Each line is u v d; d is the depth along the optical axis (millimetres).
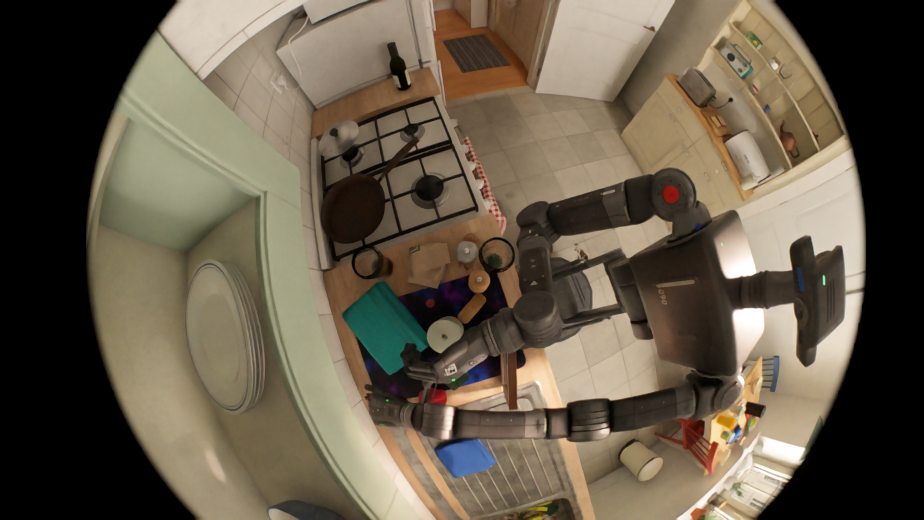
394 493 154
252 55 348
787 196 582
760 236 933
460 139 1806
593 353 1486
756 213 925
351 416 179
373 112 834
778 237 745
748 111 686
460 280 689
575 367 1467
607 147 1822
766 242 877
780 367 620
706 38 655
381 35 636
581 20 1069
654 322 428
